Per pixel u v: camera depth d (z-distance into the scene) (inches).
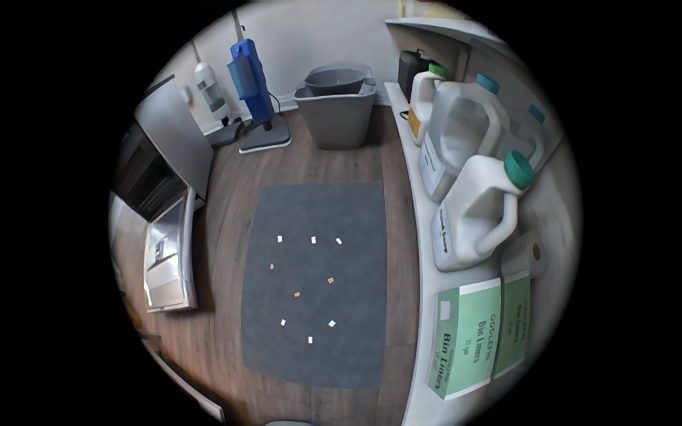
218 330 15.28
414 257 18.73
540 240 8.50
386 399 11.36
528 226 11.96
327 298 17.27
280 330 15.75
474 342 6.58
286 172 24.79
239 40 11.08
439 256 11.83
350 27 16.31
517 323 6.21
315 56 22.41
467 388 4.93
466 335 6.94
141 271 18.11
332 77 20.41
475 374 5.35
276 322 16.15
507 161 5.28
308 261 19.04
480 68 13.30
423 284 12.31
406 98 23.78
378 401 11.31
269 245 20.02
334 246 19.62
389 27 15.45
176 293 12.63
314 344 15.08
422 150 15.17
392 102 22.98
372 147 25.94
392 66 23.74
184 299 12.08
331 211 21.43
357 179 23.44
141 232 22.94
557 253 6.72
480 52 10.97
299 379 12.97
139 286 16.36
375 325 15.76
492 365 5.28
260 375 12.95
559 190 6.55
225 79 22.79
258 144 26.85
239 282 18.31
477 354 6.10
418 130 16.42
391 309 16.55
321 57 22.72
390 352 14.40
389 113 30.24
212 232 21.42
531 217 11.43
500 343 6.03
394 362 13.77
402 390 11.78
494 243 7.21
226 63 19.00
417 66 15.88
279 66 23.54
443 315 9.60
